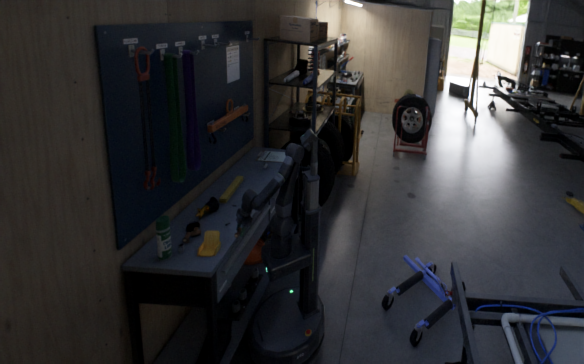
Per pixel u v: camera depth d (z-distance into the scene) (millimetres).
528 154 6770
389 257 3382
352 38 7889
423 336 2587
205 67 2325
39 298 1317
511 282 3262
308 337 2184
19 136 1202
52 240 1351
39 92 1258
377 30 7876
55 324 1390
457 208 4445
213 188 2475
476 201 4686
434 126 7773
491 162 6119
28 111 1225
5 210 1175
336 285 2956
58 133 1342
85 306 1527
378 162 5508
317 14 5451
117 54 1582
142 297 1791
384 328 2610
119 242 1680
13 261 1213
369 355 2390
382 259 3342
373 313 2728
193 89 2108
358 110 5217
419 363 2380
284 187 2095
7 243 1189
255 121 3284
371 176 5006
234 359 2247
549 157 6757
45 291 1338
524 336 2102
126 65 1640
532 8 14902
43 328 1341
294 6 4231
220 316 2327
